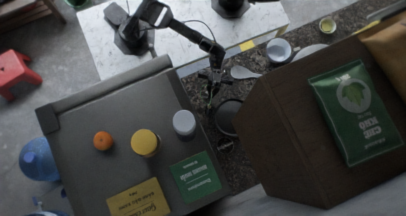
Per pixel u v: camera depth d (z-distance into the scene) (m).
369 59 0.626
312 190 0.599
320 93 0.581
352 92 0.566
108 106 1.156
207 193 1.061
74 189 1.098
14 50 2.529
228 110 1.568
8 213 2.284
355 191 0.576
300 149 0.591
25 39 2.547
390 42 0.582
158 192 1.054
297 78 0.618
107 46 1.682
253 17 1.720
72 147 1.126
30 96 2.455
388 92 0.613
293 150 0.606
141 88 1.170
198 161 1.081
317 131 0.598
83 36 2.555
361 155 0.573
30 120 2.418
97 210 1.085
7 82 2.262
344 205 0.551
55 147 1.126
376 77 0.619
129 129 1.140
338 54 0.628
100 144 1.082
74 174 1.108
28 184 2.325
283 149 0.664
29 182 2.328
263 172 0.951
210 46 1.314
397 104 0.609
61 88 2.469
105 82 1.178
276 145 0.700
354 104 0.559
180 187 1.064
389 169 0.584
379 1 1.707
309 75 0.619
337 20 1.684
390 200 0.470
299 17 2.598
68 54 2.524
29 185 2.323
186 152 1.125
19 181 2.329
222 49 1.350
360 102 0.561
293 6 2.617
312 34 1.667
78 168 1.112
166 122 1.146
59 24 2.575
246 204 1.074
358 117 0.555
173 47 1.683
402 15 0.624
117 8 1.667
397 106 0.608
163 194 1.057
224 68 1.628
